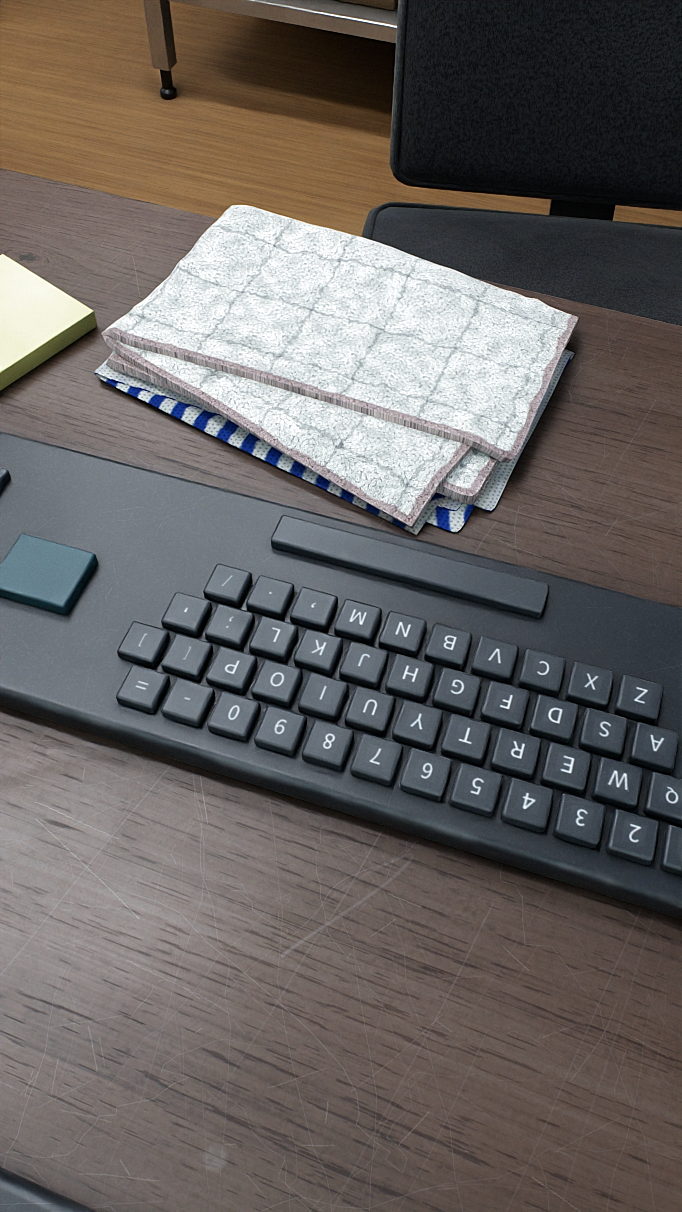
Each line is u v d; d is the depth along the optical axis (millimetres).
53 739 398
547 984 345
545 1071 329
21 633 410
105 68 2123
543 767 372
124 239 585
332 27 1822
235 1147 316
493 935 354
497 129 999
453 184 1057
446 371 491
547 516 465
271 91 2072
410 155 1036
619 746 376
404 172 1056
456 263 995
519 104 976
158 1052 332
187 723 385
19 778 388
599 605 419
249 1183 310
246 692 394
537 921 357
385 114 2023
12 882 365
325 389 484
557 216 1069
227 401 485
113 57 2149
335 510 467
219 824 378
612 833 356
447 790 371
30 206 603
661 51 920
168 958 349
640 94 948
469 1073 329
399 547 430
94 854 371
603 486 476
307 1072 329
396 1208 307
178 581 425
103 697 393
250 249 542
